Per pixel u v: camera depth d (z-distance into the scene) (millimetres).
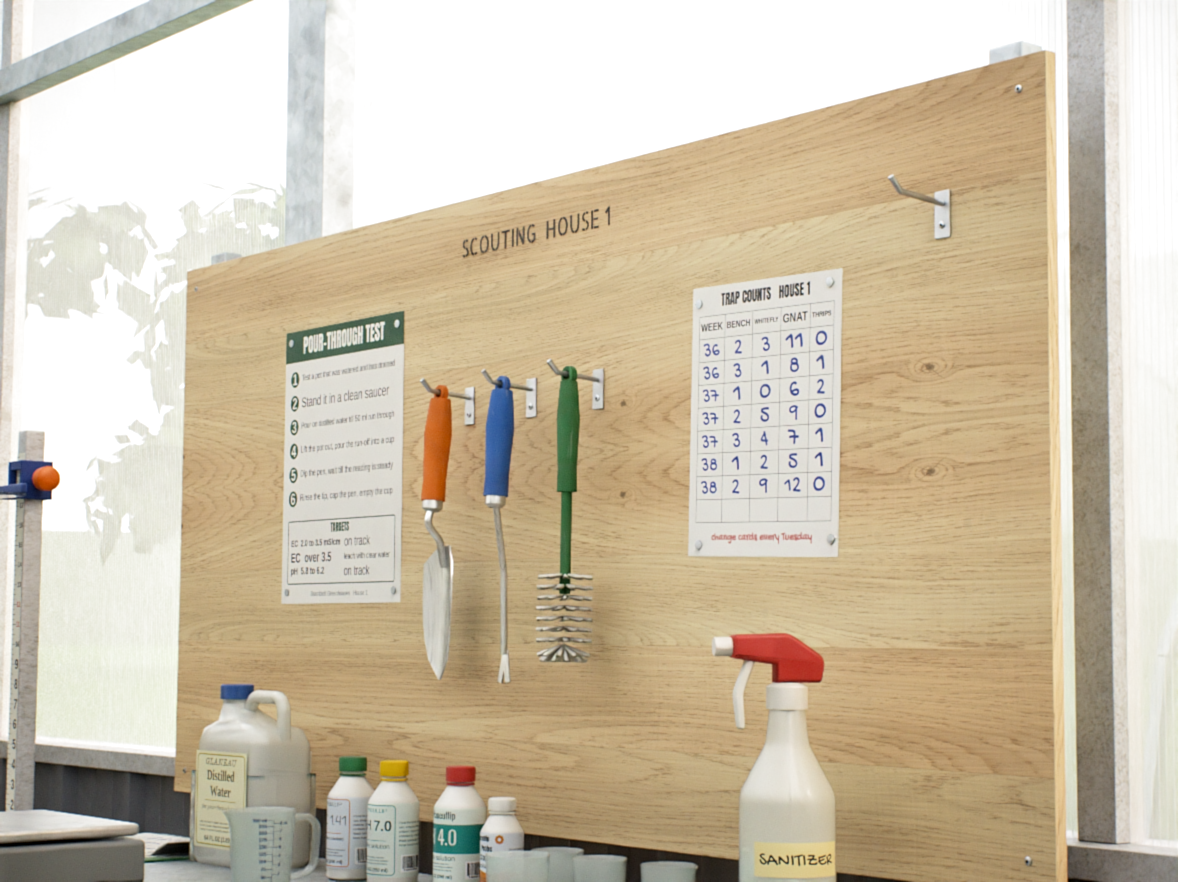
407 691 2624
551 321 2448
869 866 2020
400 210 2920
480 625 2517
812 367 2118
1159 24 1972
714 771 2192
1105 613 1953
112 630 3494
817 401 2110
